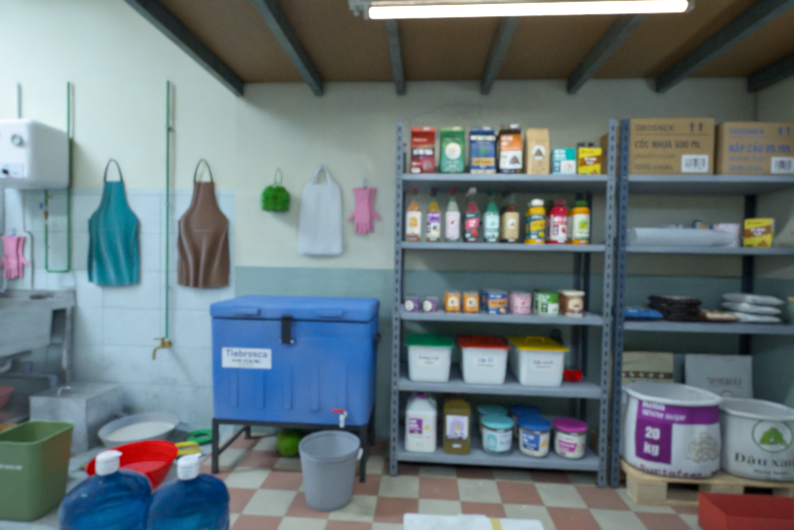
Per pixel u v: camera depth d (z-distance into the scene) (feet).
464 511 6.366
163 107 8.992
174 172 9.007
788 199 7.382
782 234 7.491
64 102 9.148
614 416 7.031
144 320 9.132
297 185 8.823
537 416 7.822
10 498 5.898
